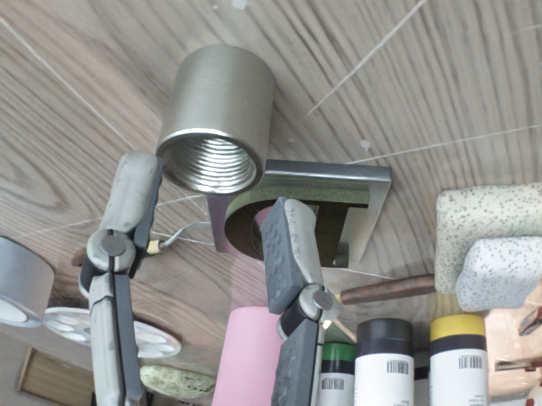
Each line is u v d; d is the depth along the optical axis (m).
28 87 0.207
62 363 2.053
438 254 0.275
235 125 0.162
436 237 0.275
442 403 0.371
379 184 0.237
